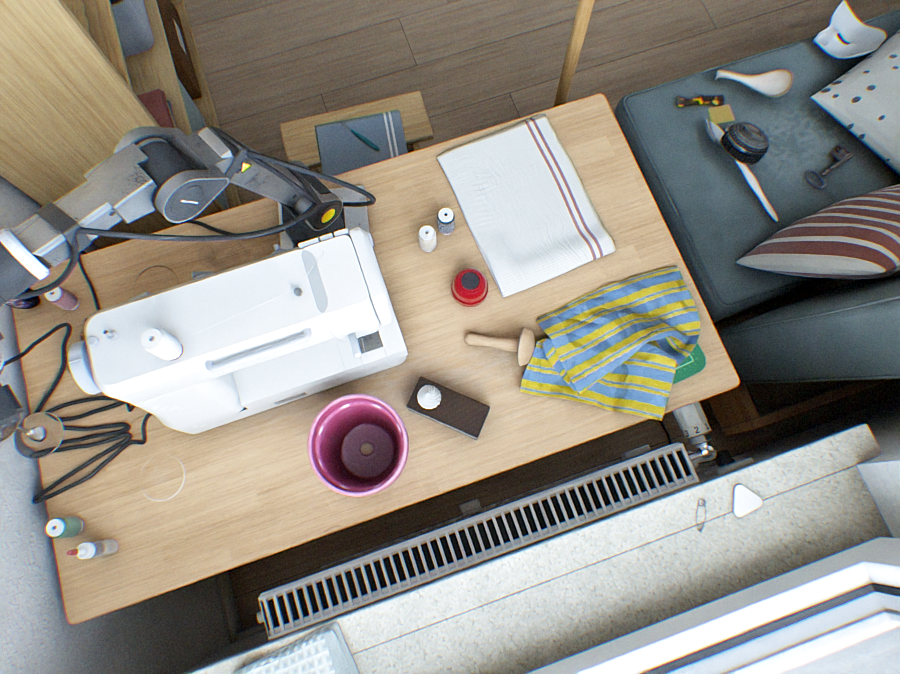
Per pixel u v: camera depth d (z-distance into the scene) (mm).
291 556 1682
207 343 789
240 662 795
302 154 1487
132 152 686
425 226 1063
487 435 1027
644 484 1067
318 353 970
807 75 1559
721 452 1437
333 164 1475
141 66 1569
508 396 1043
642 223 1121
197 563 980
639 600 810
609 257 1105
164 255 1112
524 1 2136
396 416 909
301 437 1028
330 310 799
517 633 801
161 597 1318
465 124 2015
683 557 823
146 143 702
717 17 2113
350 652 797
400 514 1708
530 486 1724
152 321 797
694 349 1057
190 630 1395
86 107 1124
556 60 2074
